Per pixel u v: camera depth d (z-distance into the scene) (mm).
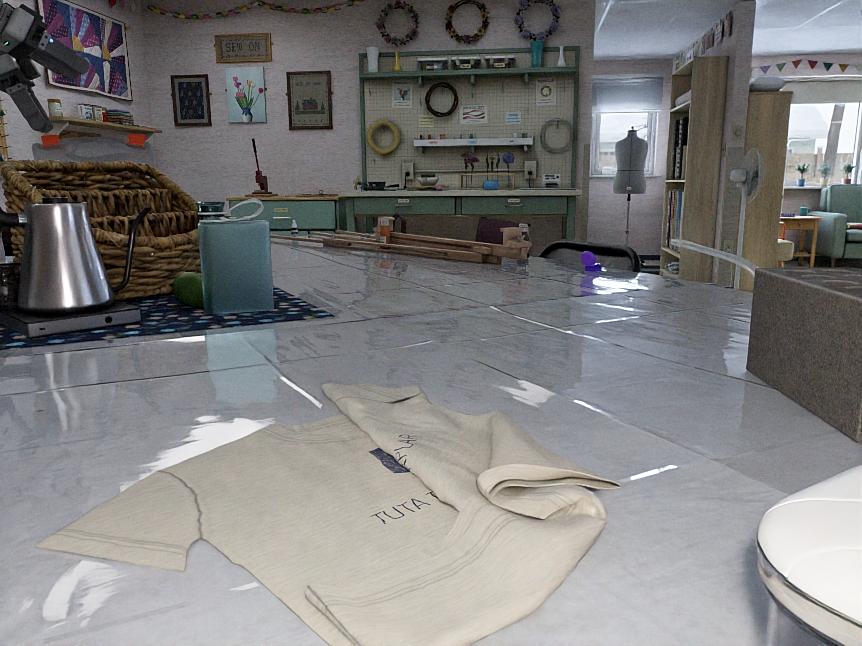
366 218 5234
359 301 1273
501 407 670
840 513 226
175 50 5247
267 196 5062
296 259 1984
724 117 5743
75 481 510
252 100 5228
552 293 1349
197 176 5432
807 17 5929
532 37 4856
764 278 745
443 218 5240
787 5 5515
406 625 331
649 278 1546
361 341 954
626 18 5918
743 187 5339
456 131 5059
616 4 5448
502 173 4815
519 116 4977
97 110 4522
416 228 5284
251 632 337
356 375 786
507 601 341
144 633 337
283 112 5235
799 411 652
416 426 585
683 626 339
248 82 5204
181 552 406
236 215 5023
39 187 1326
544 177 4828
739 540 420
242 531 429
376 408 632
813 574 204
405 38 4962
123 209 1400
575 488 443
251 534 425
